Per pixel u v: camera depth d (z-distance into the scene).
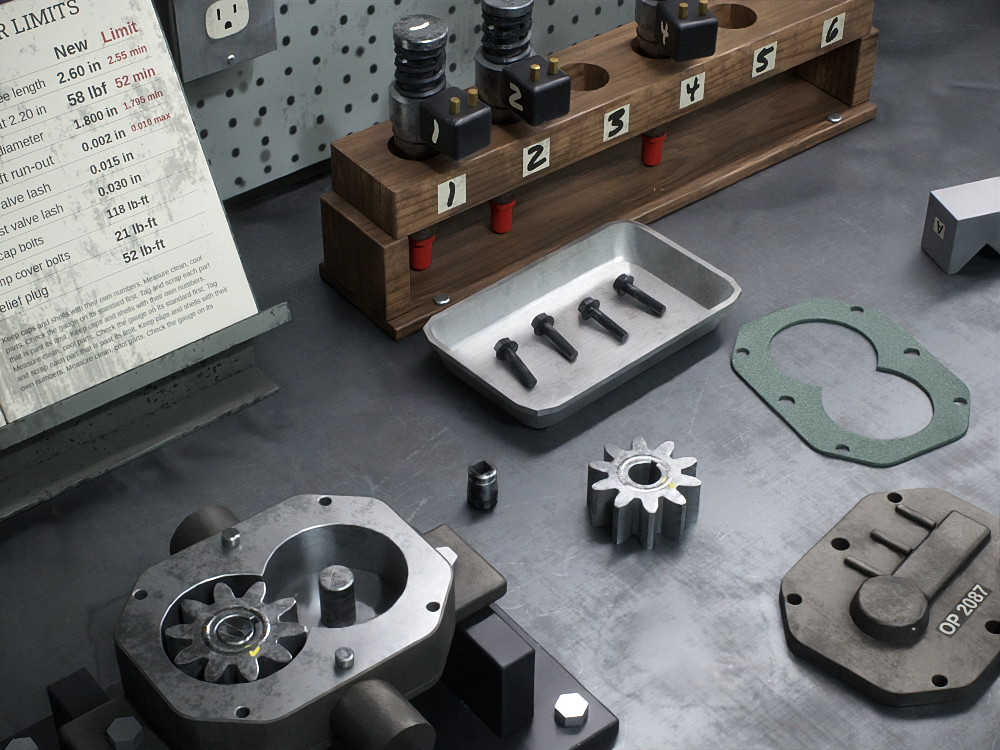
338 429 1.275
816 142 1.543
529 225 1.436
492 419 1.283
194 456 1.254
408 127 1.294
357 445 1.263
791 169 1.518
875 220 1.464
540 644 1.128
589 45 1.434
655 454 1.209
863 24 1.517
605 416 1.286
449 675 1.080
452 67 1.523
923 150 1.541
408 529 1.028
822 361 1.332
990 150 1.541
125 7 1.235
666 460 1.205
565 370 1.317
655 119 1.414
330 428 1.276
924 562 1.154
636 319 1.362
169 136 1.260
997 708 1.091
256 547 1.017
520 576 1.171
